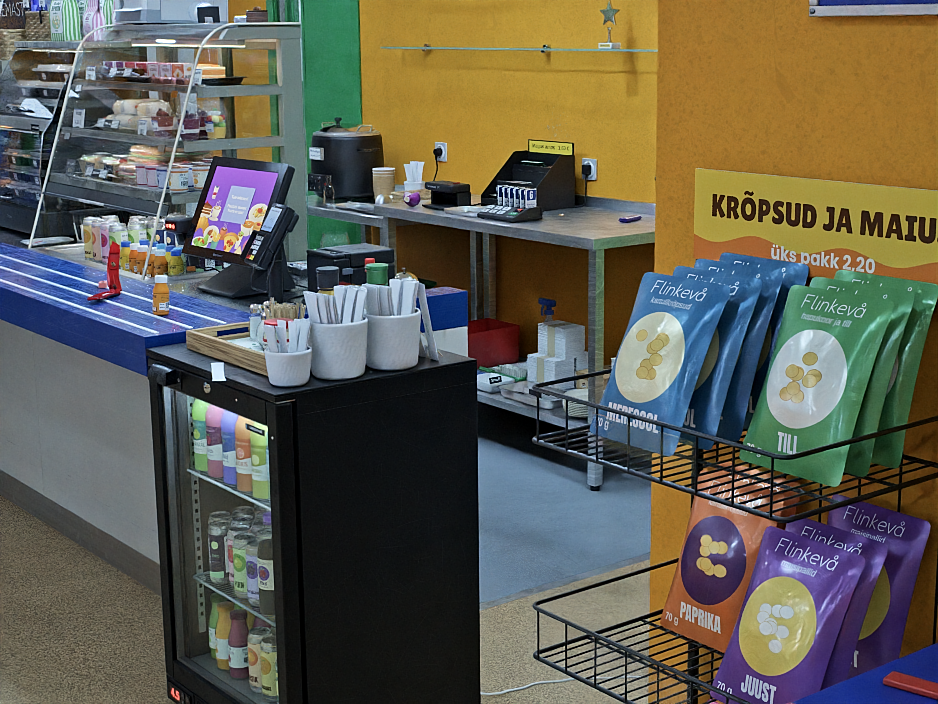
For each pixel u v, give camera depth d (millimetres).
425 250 7070
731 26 2142
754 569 1982
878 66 1954
